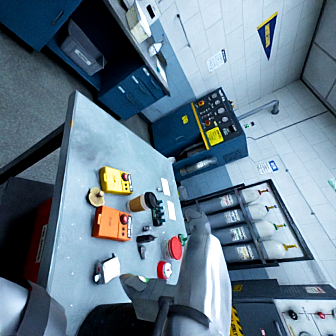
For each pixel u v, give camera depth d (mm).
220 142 2342
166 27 1906
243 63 2476
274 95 3074
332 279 1998
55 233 350
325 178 2318
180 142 2720
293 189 2450
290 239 2284
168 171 1061
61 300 318
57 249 340
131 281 183
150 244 618
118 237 458
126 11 1565
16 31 1290
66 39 1534
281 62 2585
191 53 2209
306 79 2810
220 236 2478
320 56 2353
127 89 1863
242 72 2610
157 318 113
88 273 378
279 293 1718
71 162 445
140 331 263
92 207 452
